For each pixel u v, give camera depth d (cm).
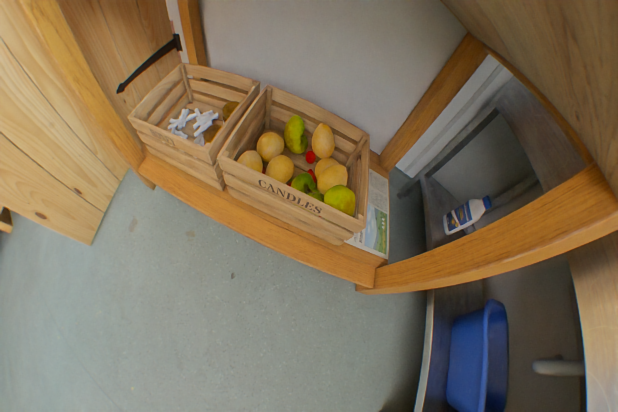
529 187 31.2
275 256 52.0
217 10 36.3
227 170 32.4
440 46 28.0
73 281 22.1
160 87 33.8
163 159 39.4
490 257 14.1
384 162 61.3
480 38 15.9
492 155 39.7
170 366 29.9
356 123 60.9
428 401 26.2
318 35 39.8
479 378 19.5
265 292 47.1
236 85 43.3
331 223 37.1
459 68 25.1
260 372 37.7
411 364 47.6
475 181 52.7
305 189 39.7
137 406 20.0
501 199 45.7
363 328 49.9
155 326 32.5
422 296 60.4
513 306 30.7
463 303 41.5
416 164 63.4
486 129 35.3
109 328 25.0
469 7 10.9
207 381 32.2
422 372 31.3
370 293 50.0
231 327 40.5
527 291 26.1
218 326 39.5
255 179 31.7
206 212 39.3
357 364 44.7
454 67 26.0
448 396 26.1
